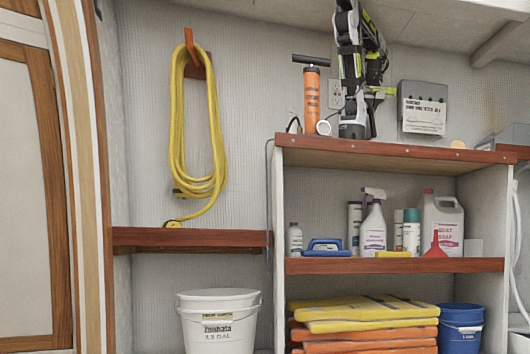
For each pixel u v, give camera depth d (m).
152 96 1.581
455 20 1.647
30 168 1.317
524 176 2.078
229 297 1.441
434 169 1.766
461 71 1.939
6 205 1.308
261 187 1.714
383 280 1.897
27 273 1.332
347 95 1.513
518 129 1.821
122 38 1.545
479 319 1.634
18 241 1.321
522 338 1.575
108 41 1.437
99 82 1.293
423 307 1.530
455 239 1.809
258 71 1.682
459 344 1.615
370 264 1.427
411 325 1.520
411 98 1.810
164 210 1.618
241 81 1.667
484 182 1.722
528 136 1.838
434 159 1.454
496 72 1.991
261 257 1.733
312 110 1.402
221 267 1.691
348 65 1.497
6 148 1.301
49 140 1.322
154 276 1.623
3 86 1.294
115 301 1.416
